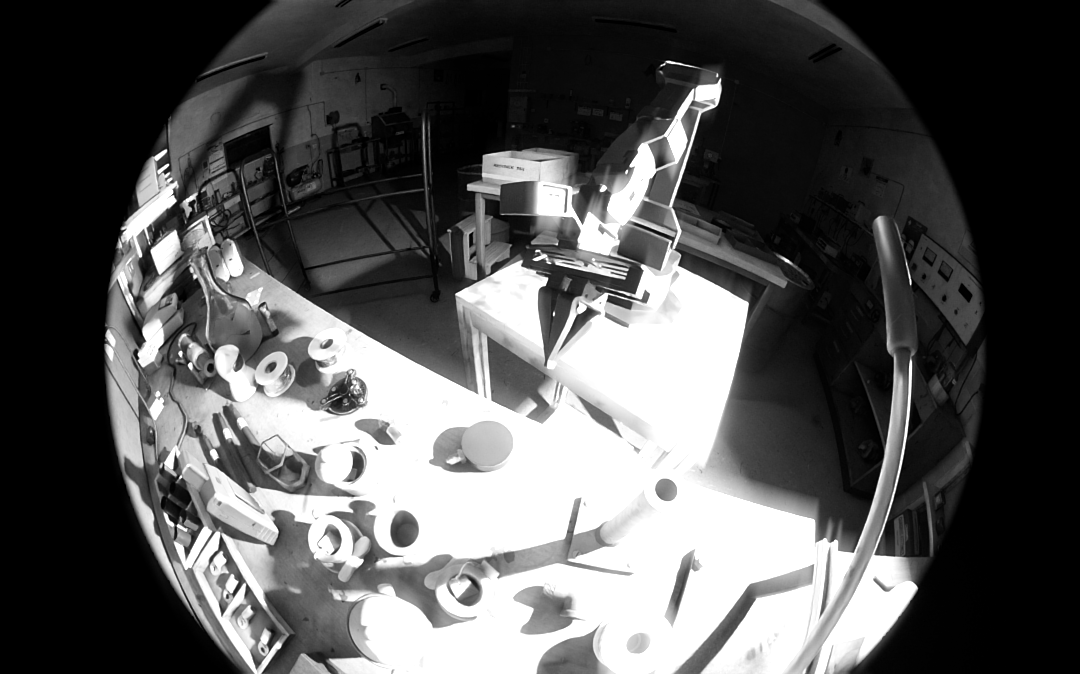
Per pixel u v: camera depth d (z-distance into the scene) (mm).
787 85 2354
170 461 178
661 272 491
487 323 511
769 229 4203
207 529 151
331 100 3523
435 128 5898
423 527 242
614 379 415
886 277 112
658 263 489
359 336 472
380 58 3783
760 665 136
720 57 2610
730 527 290
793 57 1408
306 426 332
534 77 4188
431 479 317
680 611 211
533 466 346
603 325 499
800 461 1272
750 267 1039
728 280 1767
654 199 455
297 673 82
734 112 3247
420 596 217
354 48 2742
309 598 175
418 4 1510
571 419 1137
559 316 276
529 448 363
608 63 3564
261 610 131
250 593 139
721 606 208
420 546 230
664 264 498
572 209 236
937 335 689
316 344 401
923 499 553
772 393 1656
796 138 2929
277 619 127
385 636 130
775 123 2981
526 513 303
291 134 3152
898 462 76
